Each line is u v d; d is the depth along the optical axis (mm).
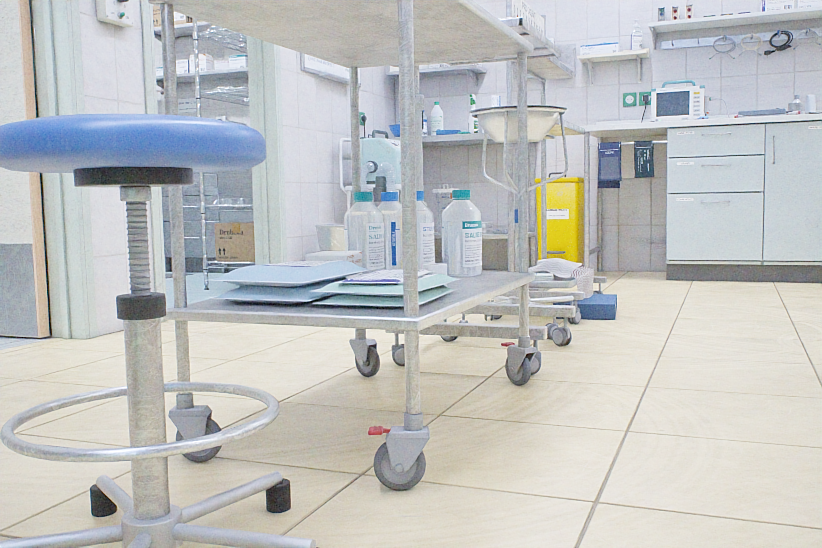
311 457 1563
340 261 1697
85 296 2987
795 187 4308
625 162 5183
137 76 3247
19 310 3030
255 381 2236
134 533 1068
